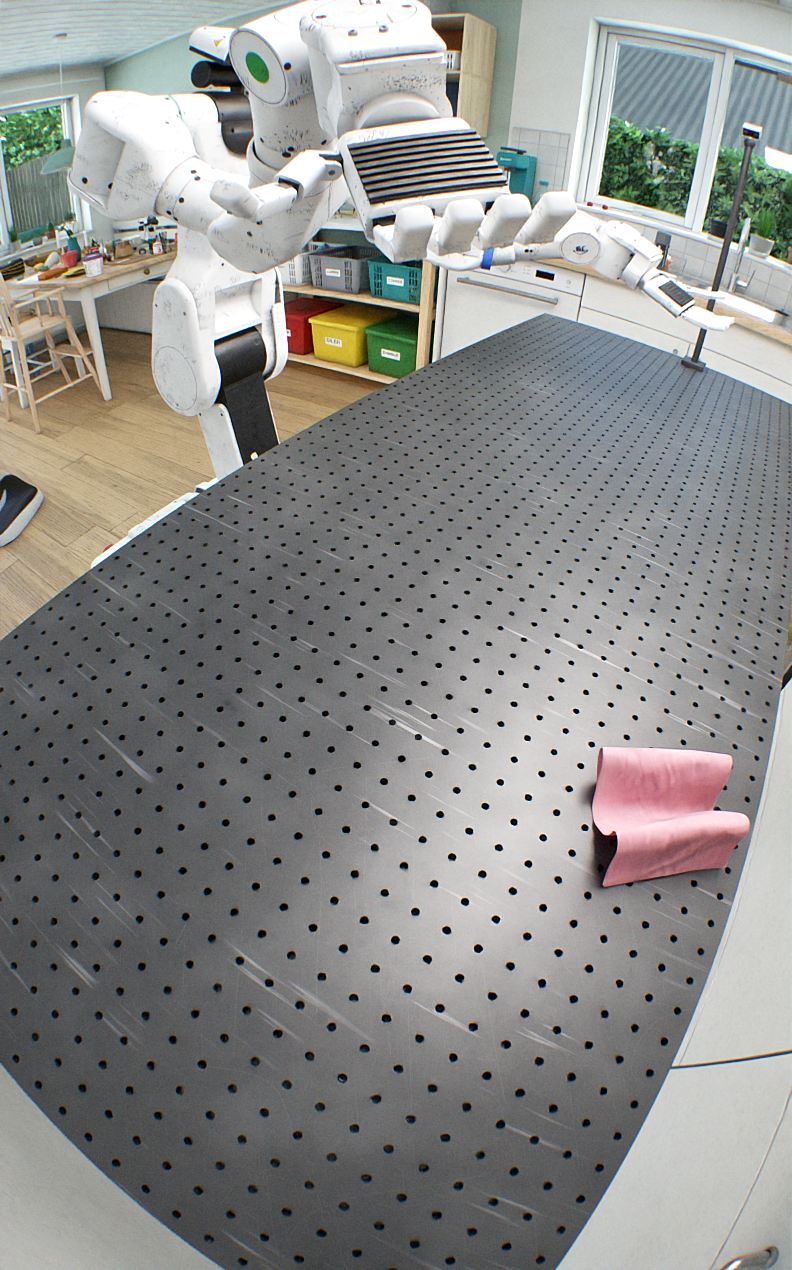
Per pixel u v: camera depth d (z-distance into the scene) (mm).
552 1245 213
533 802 434
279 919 362
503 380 985
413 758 456
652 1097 280
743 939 647
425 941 359
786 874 632
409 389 926
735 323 1593
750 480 825
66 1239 350
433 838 411
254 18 1794
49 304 2299
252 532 638
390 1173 250
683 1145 426
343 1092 286
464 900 386
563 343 1190
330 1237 216
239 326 864
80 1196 470
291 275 2514
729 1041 505
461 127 228
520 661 530
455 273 2062
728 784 447
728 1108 408
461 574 606
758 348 1602
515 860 401
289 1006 322
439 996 333
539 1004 330
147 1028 299
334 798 428
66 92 2243
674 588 616
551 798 437
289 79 250
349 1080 291
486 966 348
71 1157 561
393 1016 322
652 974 341
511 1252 211
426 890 384
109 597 559
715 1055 512
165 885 370
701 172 1700
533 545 647
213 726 464
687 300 829
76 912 345
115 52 2051
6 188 2512
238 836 401
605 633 560
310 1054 310
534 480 744
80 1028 289
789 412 1103
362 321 2632
